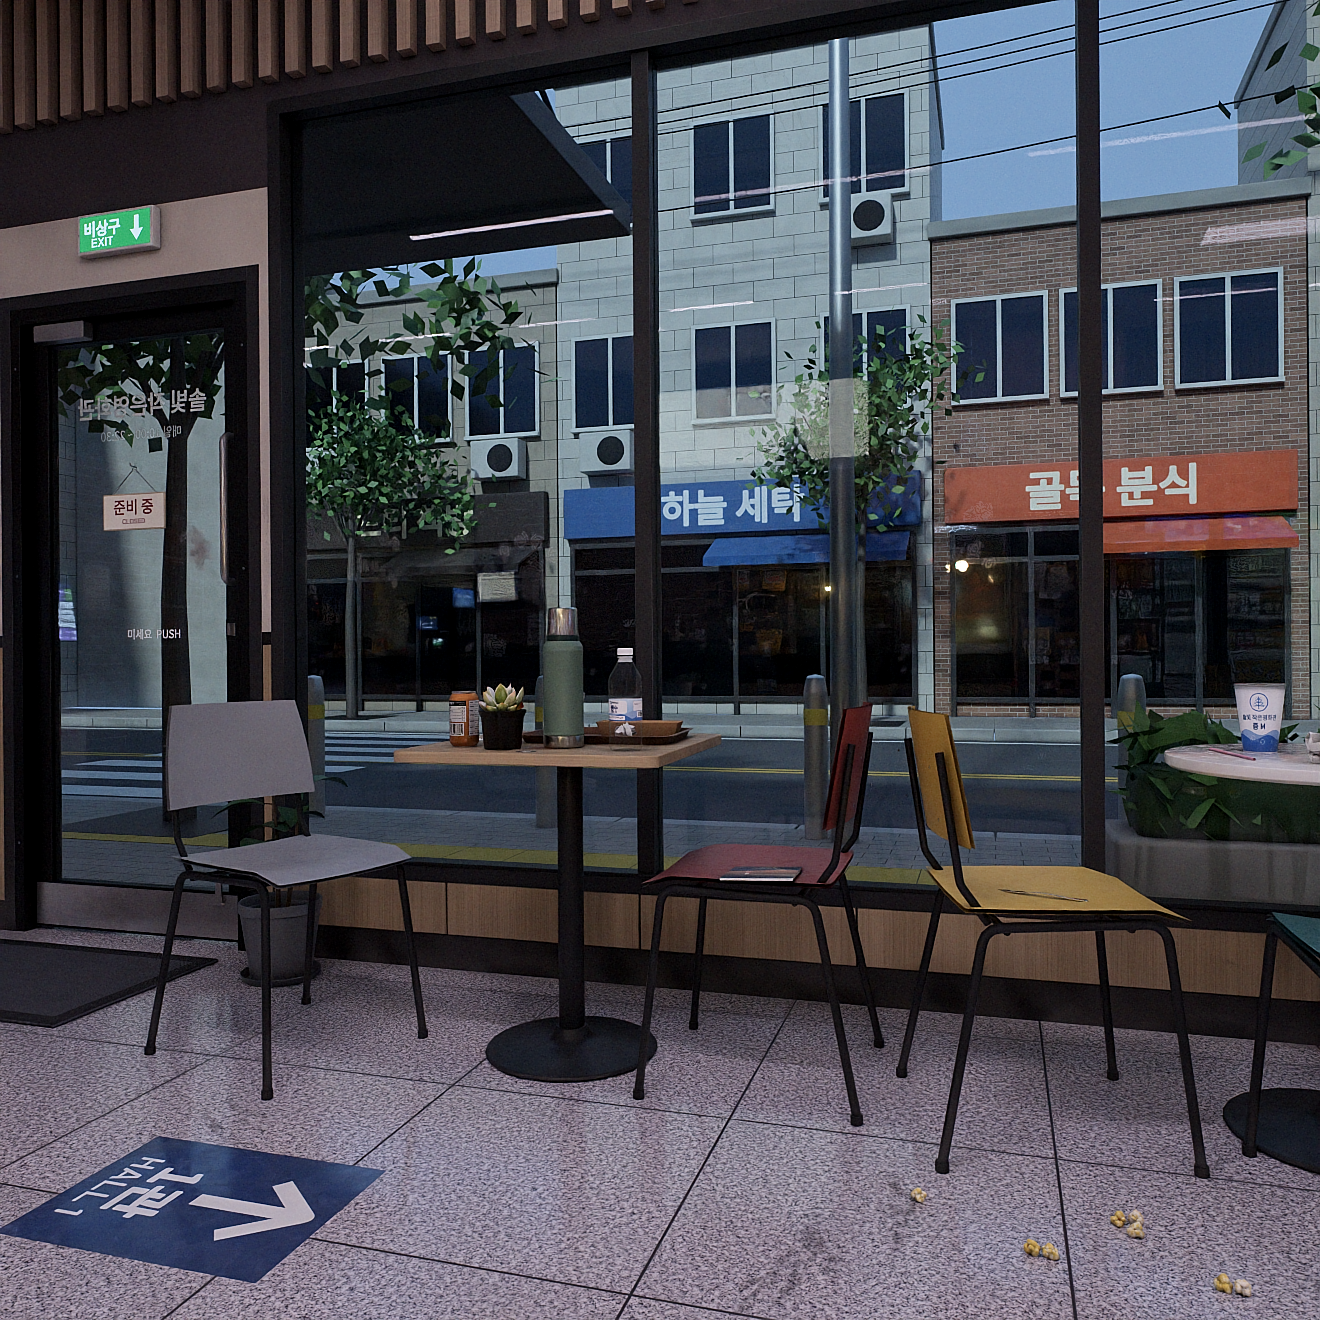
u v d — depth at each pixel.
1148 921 1.919
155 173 3.467
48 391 3.649
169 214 3.452
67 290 3.571
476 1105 2.210
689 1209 1.792
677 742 2.468
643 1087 2.295
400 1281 1.593
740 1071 2.378
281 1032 2.647
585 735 2.658
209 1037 2.616
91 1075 2.385
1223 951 2.563
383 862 2.525
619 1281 1.588
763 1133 2.072
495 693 2.320
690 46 2.976
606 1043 2.484
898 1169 1.924
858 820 2.480
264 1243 1.697
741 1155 1.982
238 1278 1.602
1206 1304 1.521
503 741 2.304
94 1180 1.905
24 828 3.637
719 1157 1.975
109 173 3.521
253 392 3.358
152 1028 2.500
